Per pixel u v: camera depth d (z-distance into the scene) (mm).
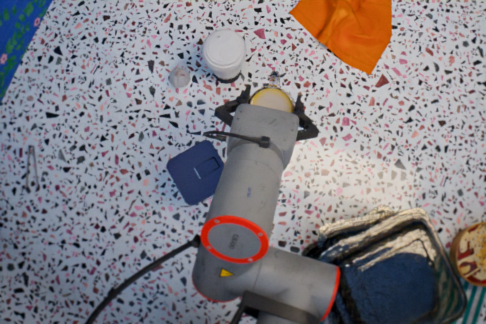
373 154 1032
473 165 1018
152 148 1028
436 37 1163
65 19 1165
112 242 931
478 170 1012
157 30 1157
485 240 889
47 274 889
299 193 992
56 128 1040
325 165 1020
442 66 1128
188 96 1085
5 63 1042
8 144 1016
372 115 1072
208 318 866
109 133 1040
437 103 1086
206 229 482
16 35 1061
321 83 1106
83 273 896
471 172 1011
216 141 1040
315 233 953
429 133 1053
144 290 888
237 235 477
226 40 968
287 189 995
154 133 1044
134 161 1014
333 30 1137
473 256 878
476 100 1089
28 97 1070
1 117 1044
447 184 999
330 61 1131
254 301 498
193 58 1127
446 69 1125
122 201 973
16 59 1087
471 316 859
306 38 1156
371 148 1038
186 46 1140
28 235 925
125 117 1058
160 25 1163
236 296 548
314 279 522
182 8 1185
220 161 867
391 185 1000
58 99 1071
